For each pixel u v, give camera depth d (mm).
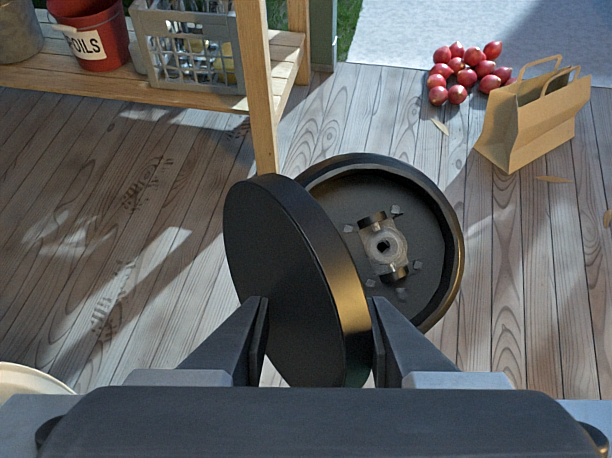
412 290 180
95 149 2004
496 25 2395
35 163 1971
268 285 147
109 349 1502
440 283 178
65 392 340
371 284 179
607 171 1837
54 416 70
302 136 2003
